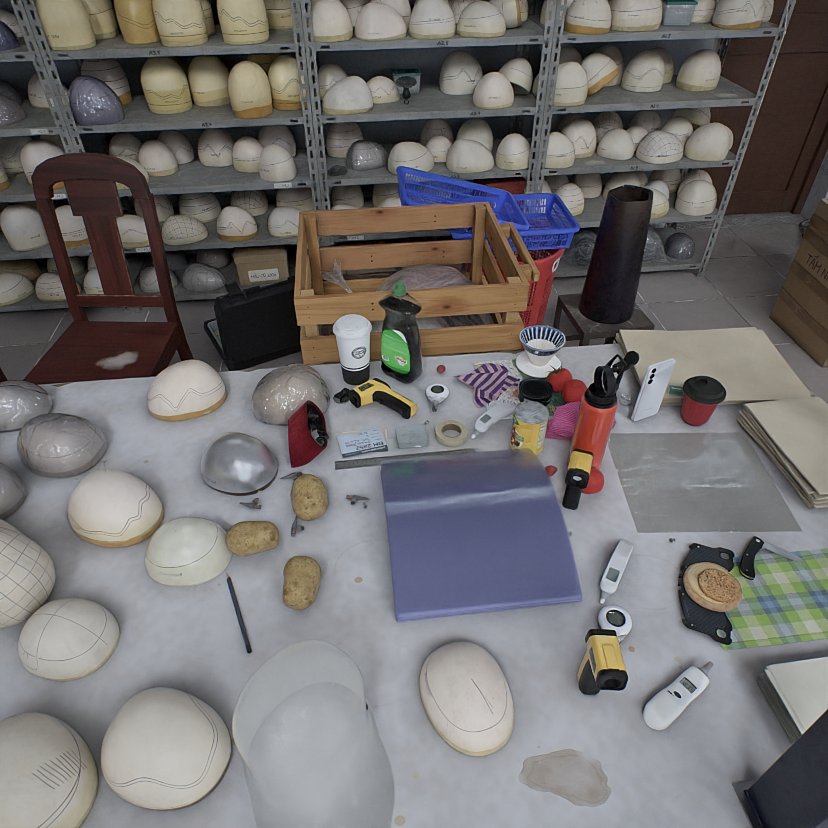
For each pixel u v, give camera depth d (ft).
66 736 2.964
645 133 10.048
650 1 8.370
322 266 7.665
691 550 3.959
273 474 4.441
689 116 10.154
